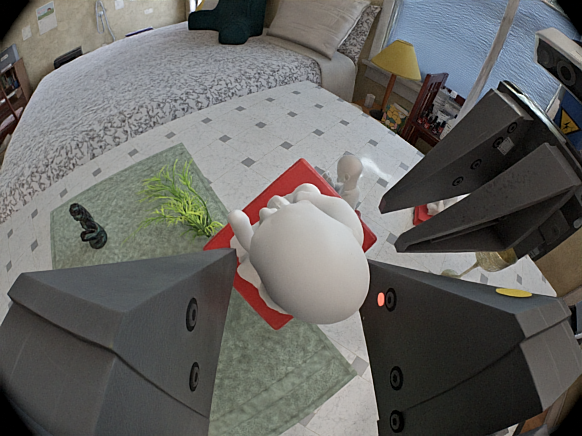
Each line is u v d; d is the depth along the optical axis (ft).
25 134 1.961
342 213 0.320
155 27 8.226
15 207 1.450
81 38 5.888
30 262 0.924
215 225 1.175
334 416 0.786
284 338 0.973
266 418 0.753
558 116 0.246
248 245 0.365
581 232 2.051
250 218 0.517
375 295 0.287
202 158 1.590
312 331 1.004
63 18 4.443
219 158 1.604
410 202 0.407
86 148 1.939
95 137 1.987
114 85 2.667
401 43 2.937
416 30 3.136
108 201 1.275
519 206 0.236
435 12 2.635
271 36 4.418
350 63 3.901
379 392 0.219
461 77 3.030
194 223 1.144
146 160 1.516
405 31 3.303
